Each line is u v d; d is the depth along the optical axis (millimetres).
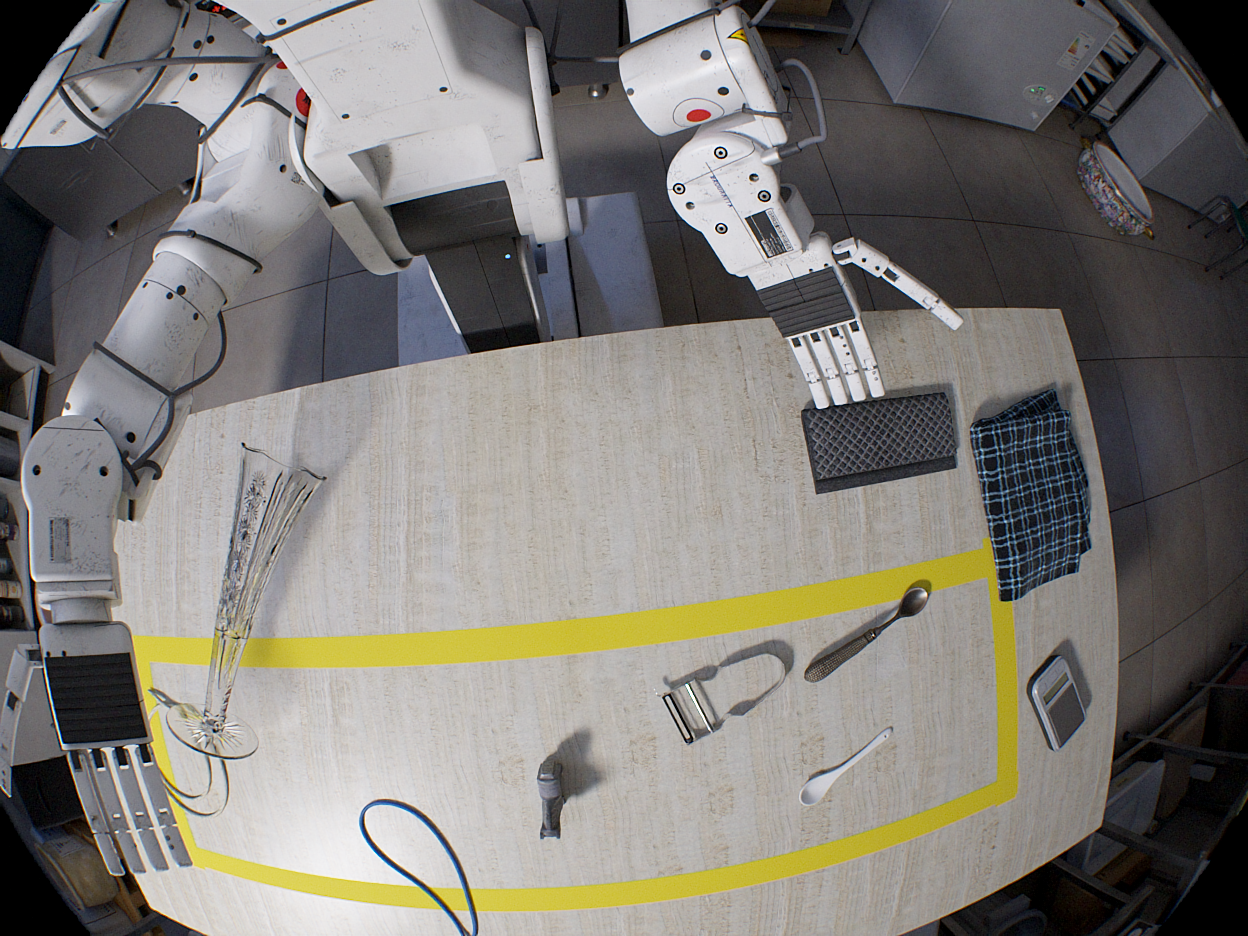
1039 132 1570
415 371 625
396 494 602
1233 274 1540
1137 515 1317
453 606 583
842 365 496
